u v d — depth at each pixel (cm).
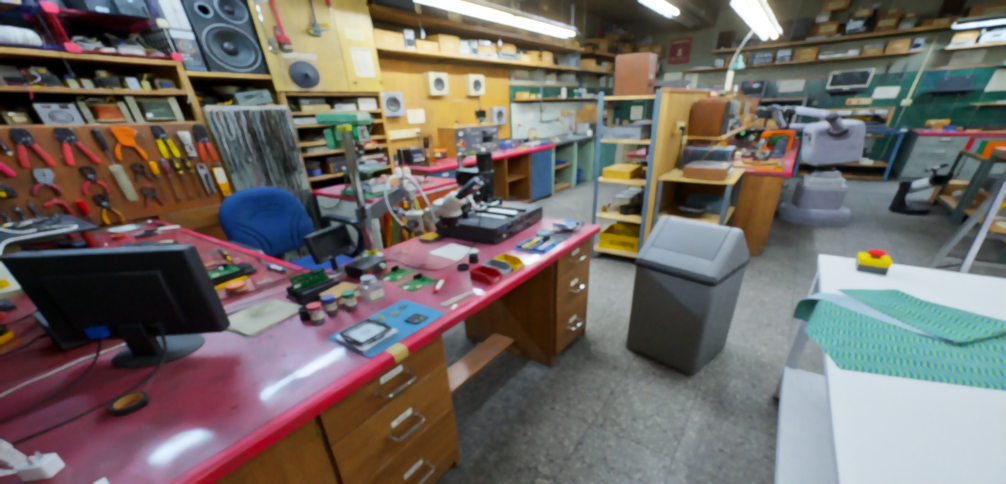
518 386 179.9
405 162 360.9
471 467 140.6
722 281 162.0
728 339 210.1
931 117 572.3
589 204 492.7
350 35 282.8
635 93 262.4
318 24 261.5
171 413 78.2
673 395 171.6
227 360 93.7
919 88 567.3
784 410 136.9
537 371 189.6
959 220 375.2
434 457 124.3
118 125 199.5
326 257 134.7
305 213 237.8
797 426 130.4
